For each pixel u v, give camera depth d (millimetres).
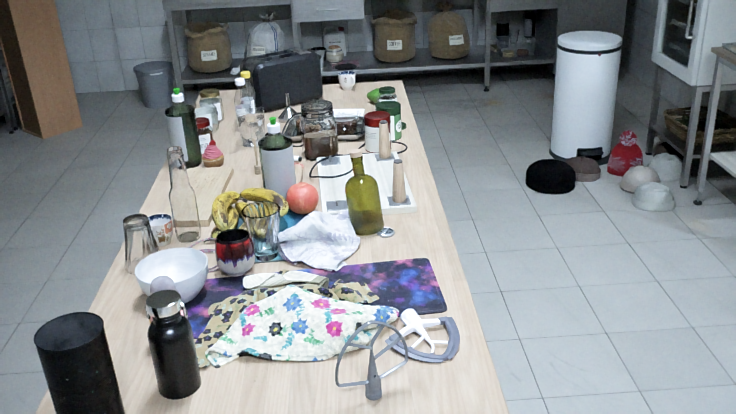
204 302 1537
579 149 4234
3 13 4750
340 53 5589
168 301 1214
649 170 3865
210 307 1501
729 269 3170
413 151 2251
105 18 5742
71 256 3526
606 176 4088
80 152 4780
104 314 1518
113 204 4037
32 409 2552
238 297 1500
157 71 5392
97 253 3542
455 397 1245
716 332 2777
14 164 4635
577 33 4181
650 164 4063
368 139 2240
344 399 1253
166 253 1602
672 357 2656
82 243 3643
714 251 3311
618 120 4881
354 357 1355
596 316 2906
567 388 2531
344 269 1633
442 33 5465
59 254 3549
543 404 2464
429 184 2028
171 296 1228
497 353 2720
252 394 1274
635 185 3849
